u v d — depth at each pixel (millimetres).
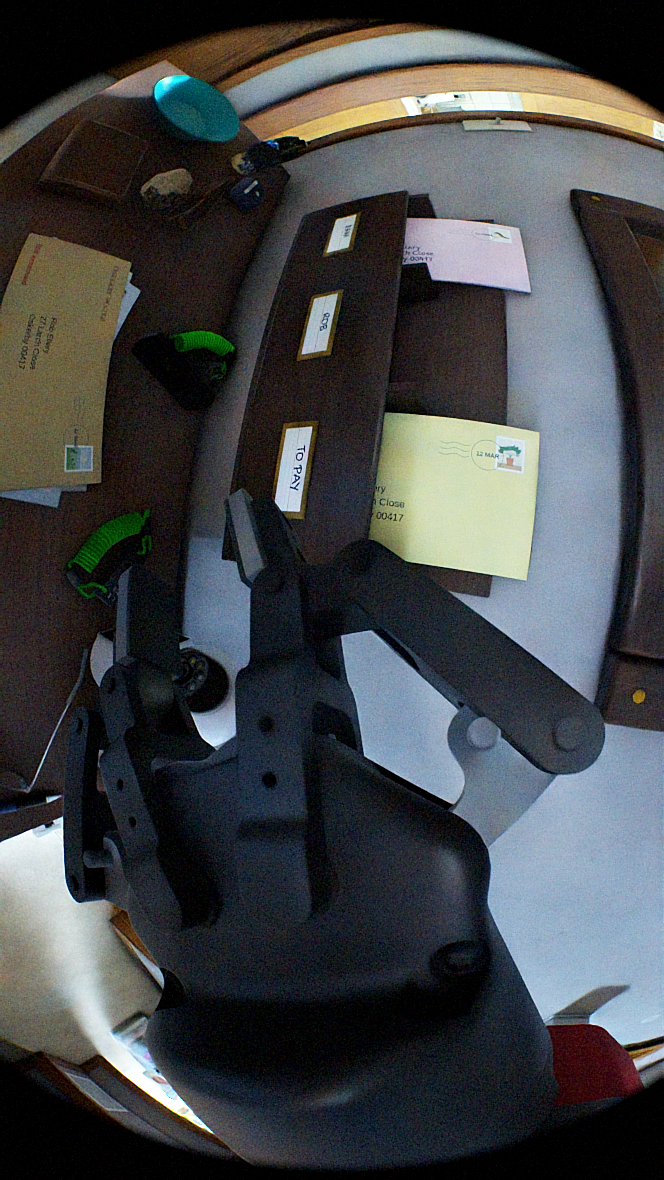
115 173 83
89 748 70
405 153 199
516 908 215
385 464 229
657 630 158
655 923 139
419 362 230
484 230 181
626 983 128
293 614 65
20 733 185
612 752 190
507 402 207
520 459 206
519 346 202
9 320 105
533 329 194
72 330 156
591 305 167
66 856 54
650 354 137
